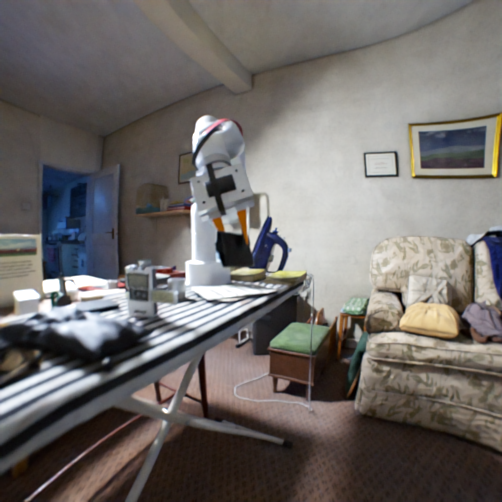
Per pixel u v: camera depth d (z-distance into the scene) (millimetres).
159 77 2245
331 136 2017
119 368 270
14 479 793
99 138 3523
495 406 873
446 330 951
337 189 2037
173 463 851
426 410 993
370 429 1043
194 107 2674
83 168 3350
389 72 1728
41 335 284
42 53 1854
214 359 1866
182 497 720
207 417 1111
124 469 806
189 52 1691
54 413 194
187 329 424
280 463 876
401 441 945
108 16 1535
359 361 1303
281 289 742
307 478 800
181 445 955
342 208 2031
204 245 808
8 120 2496
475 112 1496
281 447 970
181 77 2290
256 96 2306
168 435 1009
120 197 3395
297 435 1047
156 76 2221
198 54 1723
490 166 1473
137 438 964
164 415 495
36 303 502
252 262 531
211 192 509
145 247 3165
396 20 1556
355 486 760
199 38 1554
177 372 1629
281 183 2260
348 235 2025
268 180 2316
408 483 767
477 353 878
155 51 1856
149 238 3116
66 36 1694
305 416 1191
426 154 1669
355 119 1907
